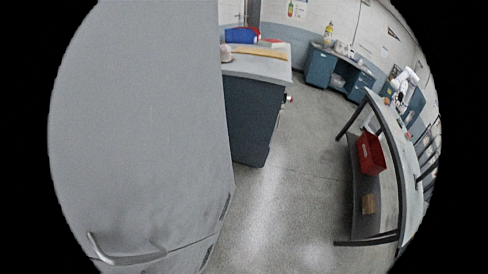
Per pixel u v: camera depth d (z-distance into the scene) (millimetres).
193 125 212
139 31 57
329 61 1693
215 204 490
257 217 957
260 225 911
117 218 65
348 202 952
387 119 543
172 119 154
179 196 206
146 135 114
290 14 1639
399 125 522
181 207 217
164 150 151
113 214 61
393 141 430
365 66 1670
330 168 1228
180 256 213
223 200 641
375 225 527
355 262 430
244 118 724
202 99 218
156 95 115
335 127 1624
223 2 658
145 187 119
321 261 602
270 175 1203
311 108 1851
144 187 117
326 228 825
